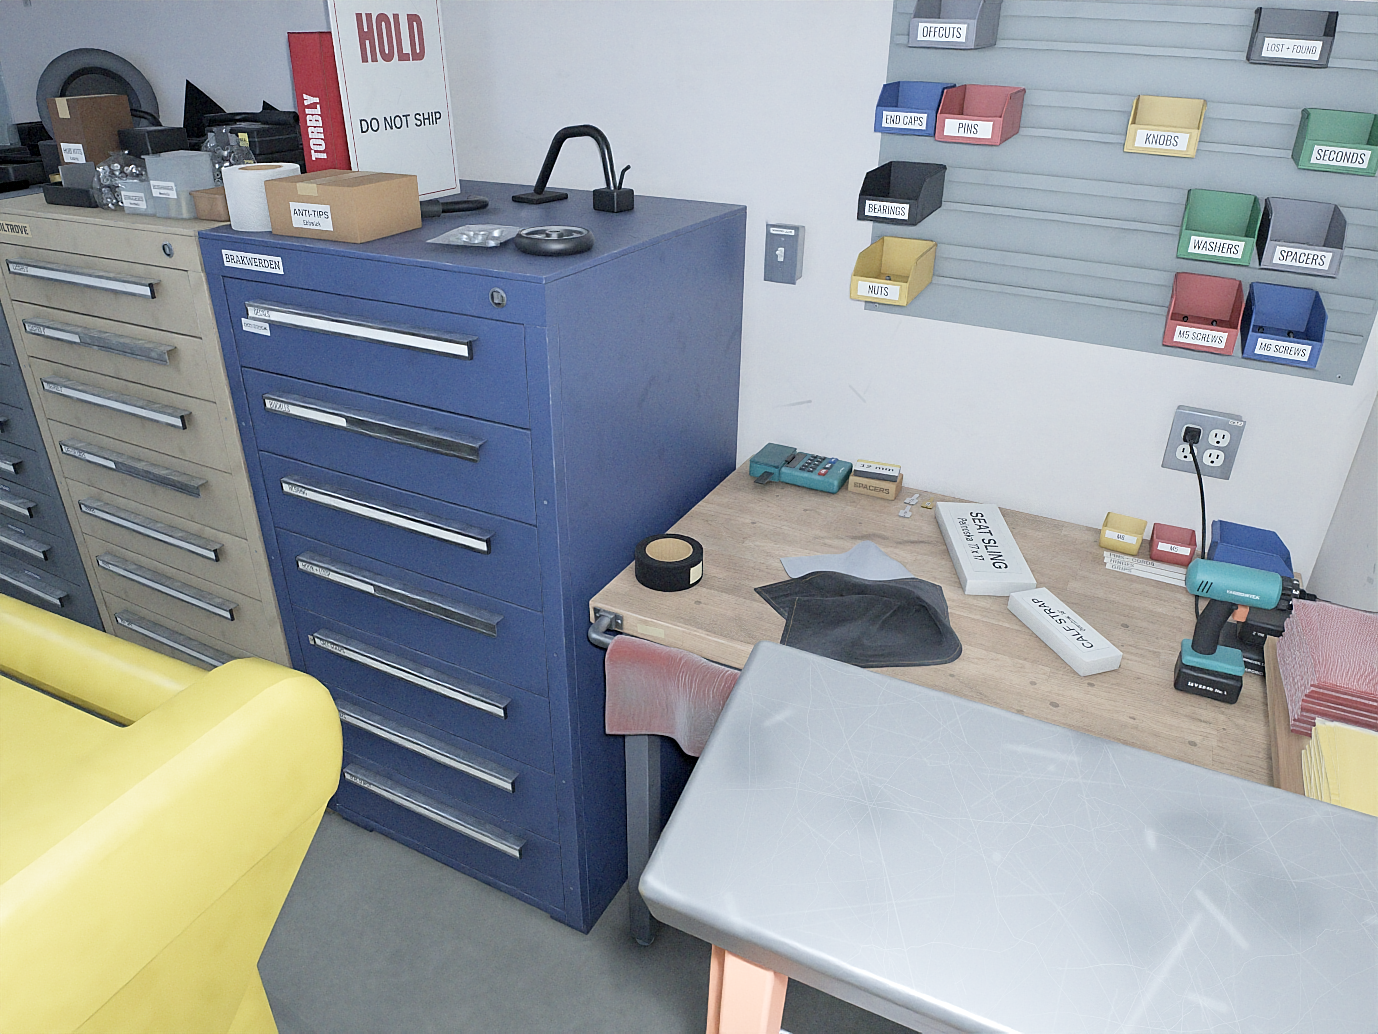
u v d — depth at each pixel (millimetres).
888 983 311
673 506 1889
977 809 346
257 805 714
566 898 1937
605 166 1765
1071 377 1750
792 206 1860
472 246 1488
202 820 663
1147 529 1802
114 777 624
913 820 347
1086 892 319
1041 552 1736
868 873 337
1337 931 296
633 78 1897
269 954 1948
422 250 1458
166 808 631
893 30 1634
